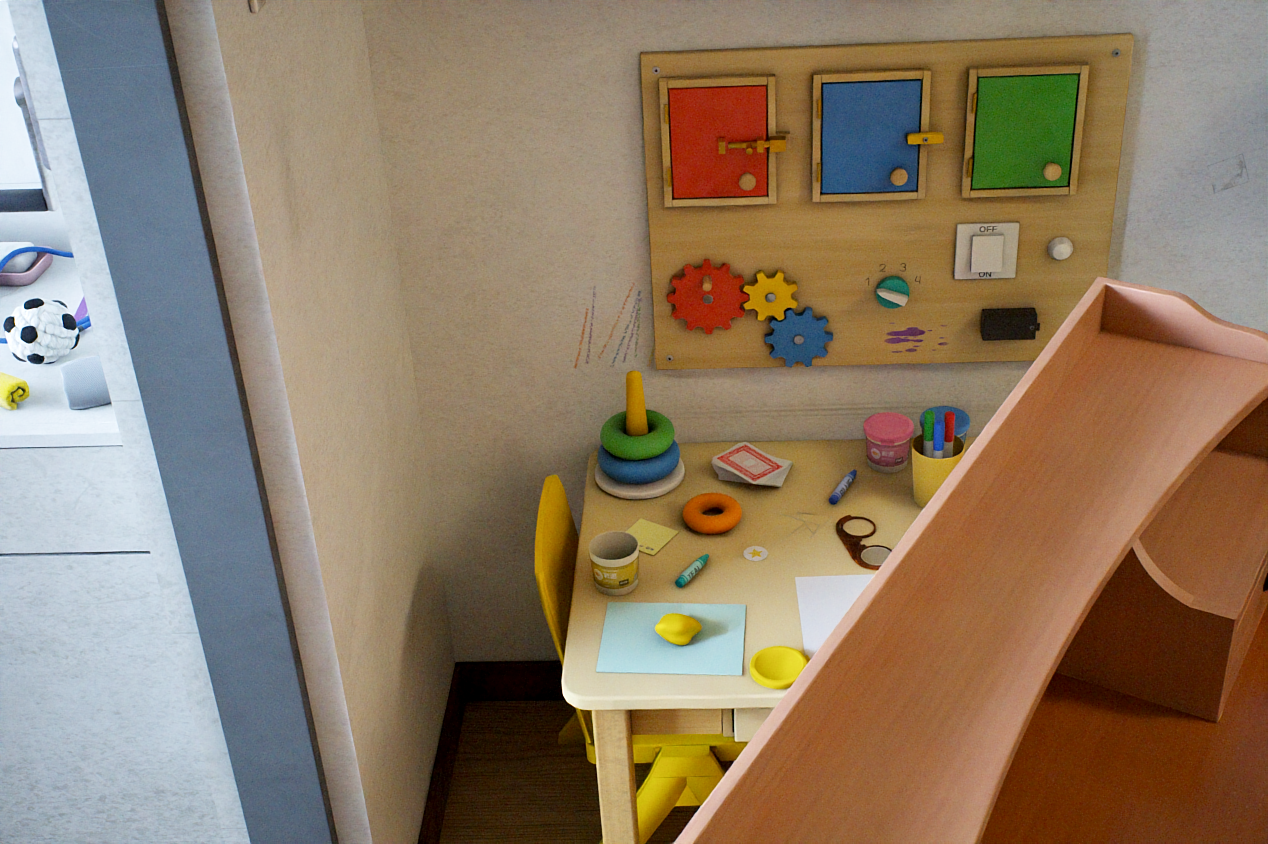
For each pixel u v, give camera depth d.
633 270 2.174
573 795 2.387
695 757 2.036
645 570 2.049
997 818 1.265
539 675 2.538
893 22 1.982
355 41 1.963
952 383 2.245
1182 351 1.478
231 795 1.925
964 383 2.245
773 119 2.027
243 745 1.851
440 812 2.333
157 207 1.500
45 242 2.189
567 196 2.121
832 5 1.974
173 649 1.947
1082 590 1.191
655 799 2.066
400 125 2.079
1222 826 1.247
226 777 1.910
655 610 1.976
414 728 2.221
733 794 0.971
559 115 2.063
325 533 1.767
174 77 1.439
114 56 1.425
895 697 1.103
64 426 1.799
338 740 1.872
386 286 2.105
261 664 1.786
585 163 2.096
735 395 2.270
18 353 1.889
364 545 1.949
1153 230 2.113
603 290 2.192
